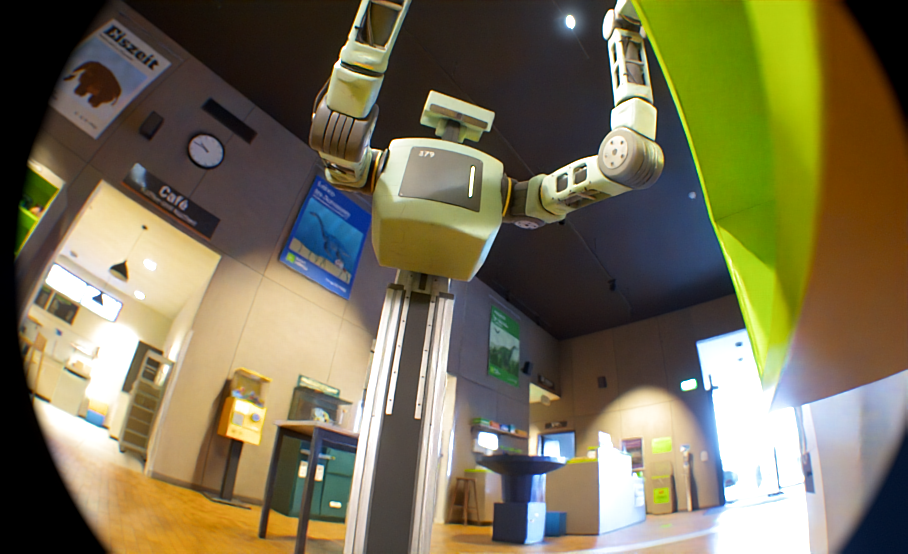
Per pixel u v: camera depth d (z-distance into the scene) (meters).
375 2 0.394
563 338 9.824
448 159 0.839
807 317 0.090
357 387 4.540
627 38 0.616
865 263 0.065
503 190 0.860
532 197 0.826
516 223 0.914
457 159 0.847
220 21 3.235
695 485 6.082
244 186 3.967
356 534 0.571
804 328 0.096
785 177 0.066
